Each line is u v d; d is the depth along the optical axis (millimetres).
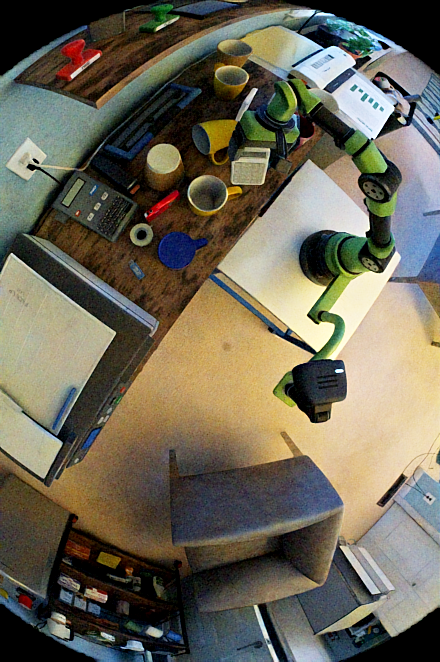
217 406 1599
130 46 212
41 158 466
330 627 1111
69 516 1590
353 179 1488
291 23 646
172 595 1741
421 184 1563
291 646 1269
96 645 824
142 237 697
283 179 722
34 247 486
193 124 655
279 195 841
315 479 1184
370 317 1656
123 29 186
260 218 846
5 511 1129
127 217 653
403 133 1473
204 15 196
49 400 514
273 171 714
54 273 504
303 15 496
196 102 641
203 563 1251
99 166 595
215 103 649
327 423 1737
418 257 1648
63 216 631
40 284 449
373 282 943
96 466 1555
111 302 534
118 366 556
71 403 515
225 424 1626
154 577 1616
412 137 1488
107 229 646
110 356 550
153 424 1561
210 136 590
